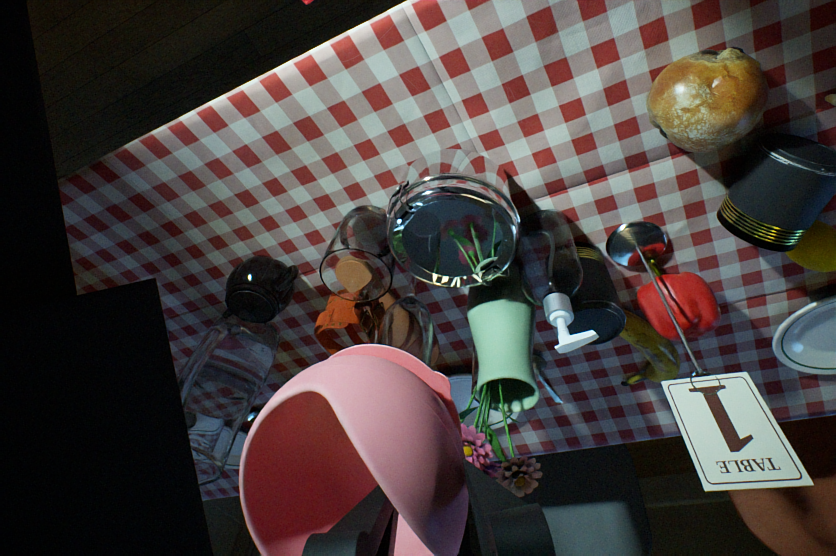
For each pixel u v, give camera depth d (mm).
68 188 555
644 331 568
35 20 1230
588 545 999
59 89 1340
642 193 496
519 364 436
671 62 417
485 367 444
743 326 589
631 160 476
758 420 340
